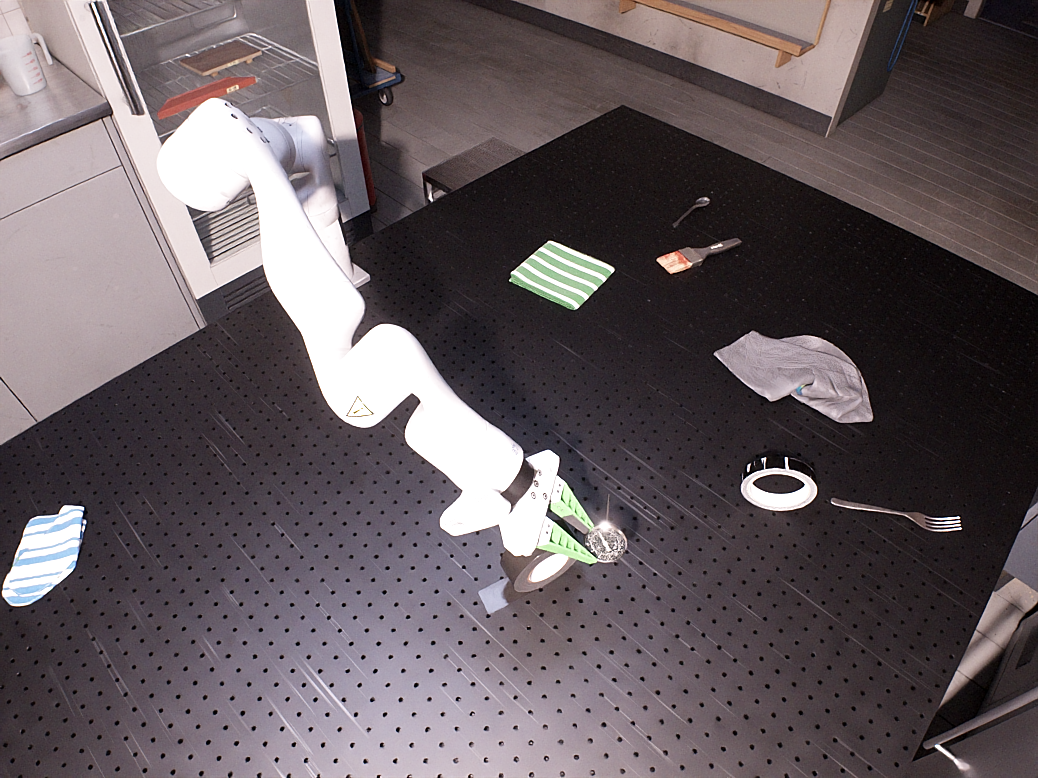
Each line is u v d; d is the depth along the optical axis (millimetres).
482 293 1270
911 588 874
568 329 1207
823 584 879
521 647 821
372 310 1234
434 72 3589
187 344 1170
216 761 720
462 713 766
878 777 715
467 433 639
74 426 1041
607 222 1441
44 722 736
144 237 1685
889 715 762
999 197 2867
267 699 770
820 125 3156
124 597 849
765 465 896
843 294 1288
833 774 719
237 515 939
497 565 896
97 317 1704
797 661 809
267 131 819
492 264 1330
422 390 601
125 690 768
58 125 1346
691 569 895
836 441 1043
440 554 906
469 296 1264
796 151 3067
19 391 1640
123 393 1090
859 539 925
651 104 3356
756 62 3214
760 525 941
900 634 830
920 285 1314
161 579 869
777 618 848
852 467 1010
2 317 1508
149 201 1652
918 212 2750
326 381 604
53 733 728
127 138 1497
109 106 1406
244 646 813
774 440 1044
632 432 1059
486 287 1282
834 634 832
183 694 769
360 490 972
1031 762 694
